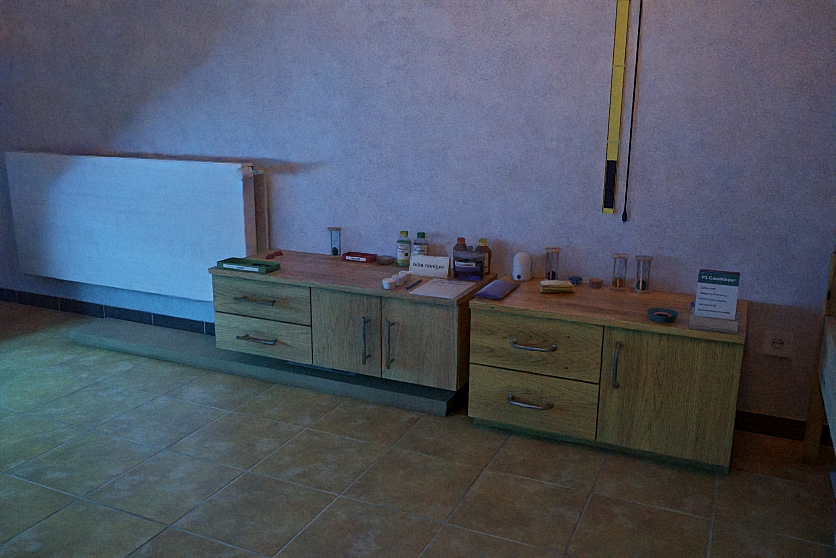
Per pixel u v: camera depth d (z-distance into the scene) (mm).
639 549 1768
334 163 2842
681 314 2151
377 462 2183
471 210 2643
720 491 2035
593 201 2451
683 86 2257
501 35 2459
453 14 2513
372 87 2702
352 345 2516
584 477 2105
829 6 2053
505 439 2337
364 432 2379
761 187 2227
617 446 2258
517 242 2596
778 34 2120
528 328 2228
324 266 2735
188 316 3344
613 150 2383
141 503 1952
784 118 2161
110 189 3227
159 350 3000
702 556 1743
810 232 2197
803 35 2095
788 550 1768
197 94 3047
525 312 2204
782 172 2194
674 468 2160
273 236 3042
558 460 2203
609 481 2084
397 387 2598
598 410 2211
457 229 2683
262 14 2832
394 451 2252
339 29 2707
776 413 2352
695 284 2371
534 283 2504
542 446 2292
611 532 1837
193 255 3107
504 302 2265
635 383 2124
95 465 2152
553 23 2380
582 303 2260
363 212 2835
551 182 2497
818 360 2114
